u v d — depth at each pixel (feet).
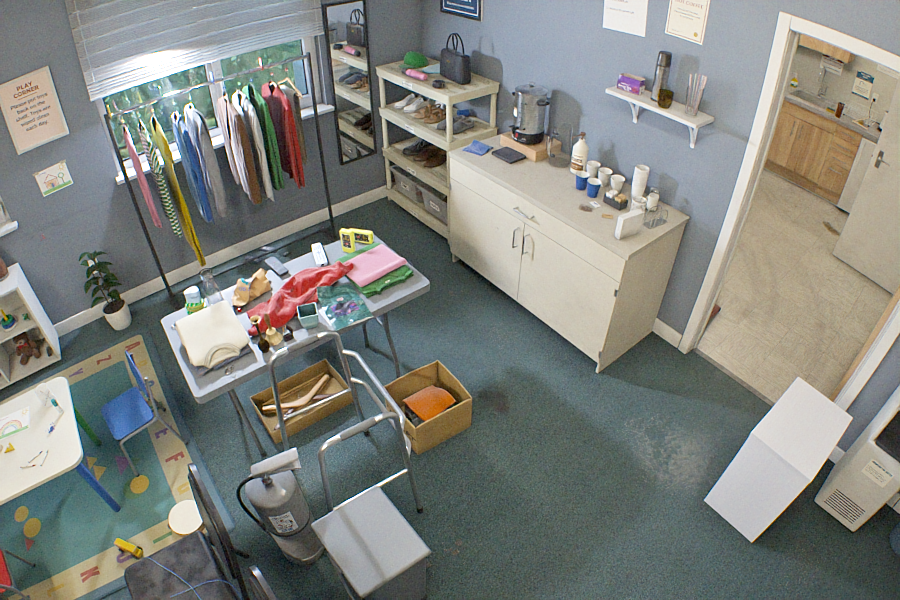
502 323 11.260
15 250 9.297
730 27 6.921
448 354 10.597
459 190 11.323
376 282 8.385
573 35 9.458
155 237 11.500
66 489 7.840
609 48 8.949
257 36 10.483
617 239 8.534
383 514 6.024
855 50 5.463
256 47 10.612
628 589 6.831
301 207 13.764
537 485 8.305
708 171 8.415
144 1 8.562
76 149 9.277
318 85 12.440
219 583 5.569
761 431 6.563
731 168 8.018
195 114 9.300
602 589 6.868
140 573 5.540
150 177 10.707
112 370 10.126
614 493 8.115
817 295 11.779
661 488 8.121
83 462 8.325
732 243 8.737
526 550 7.430
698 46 7.525
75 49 8.247
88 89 8.783
